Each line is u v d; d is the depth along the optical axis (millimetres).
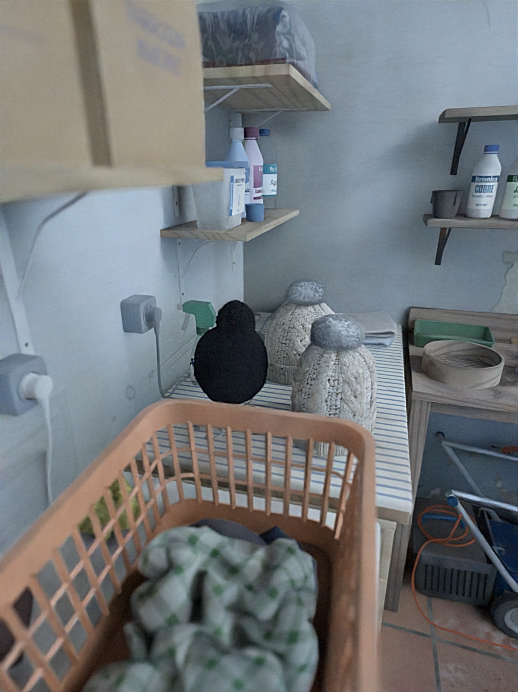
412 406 1229
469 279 1533
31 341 700
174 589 510
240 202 1116
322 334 853
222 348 868
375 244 1573
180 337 1244
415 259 1556
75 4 352
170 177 461
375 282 1622
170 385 1214
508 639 1455
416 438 1262
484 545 1389
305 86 1014
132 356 1005
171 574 522
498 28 1275
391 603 1516
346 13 1355
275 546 591
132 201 941
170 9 475
